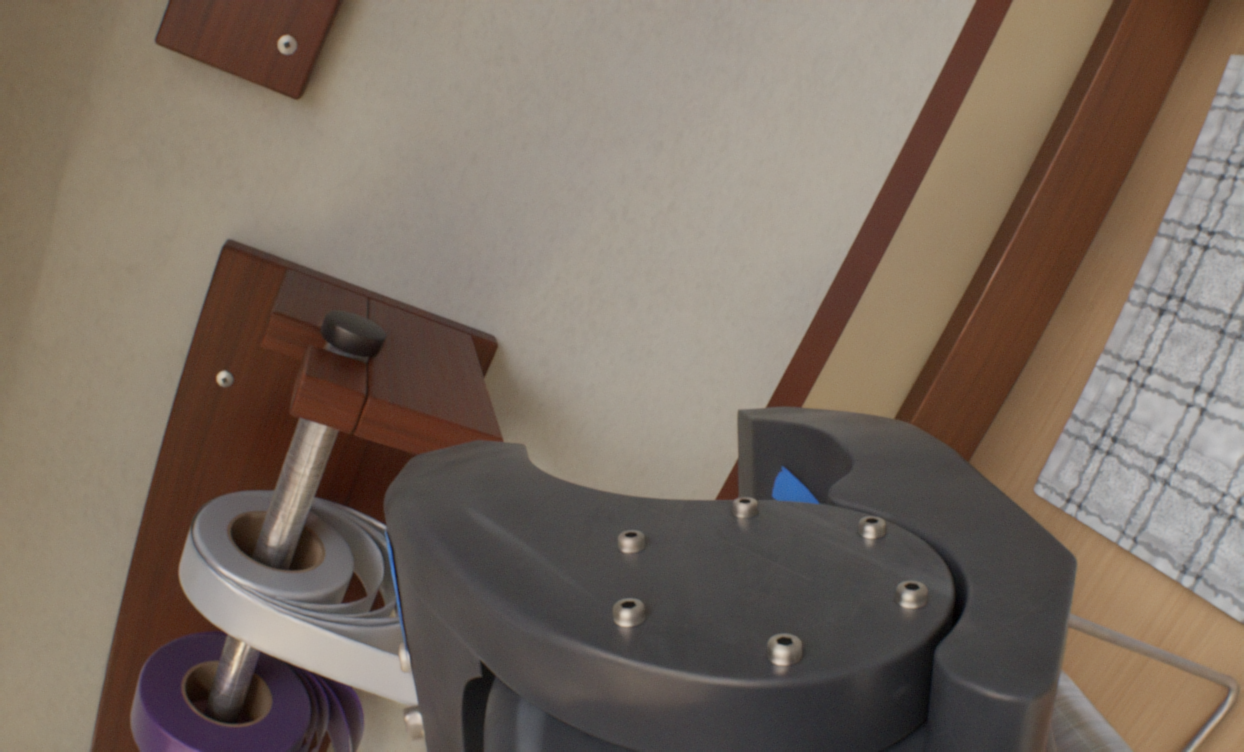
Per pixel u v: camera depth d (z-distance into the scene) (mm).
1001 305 474
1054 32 439
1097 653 393
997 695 68
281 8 317
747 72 401
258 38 319
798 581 90
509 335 419
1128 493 405
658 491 480
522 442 444
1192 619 355
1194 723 336
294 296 333
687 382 458
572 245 411
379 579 358
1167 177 440
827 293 461
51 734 429
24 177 324
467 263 399
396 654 339
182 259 359
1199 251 405
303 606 311
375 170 370
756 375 469
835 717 74
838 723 74
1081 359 461
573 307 423
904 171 446
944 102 437
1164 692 354
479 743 114
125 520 396
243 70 322
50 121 319
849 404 495
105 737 424
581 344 432
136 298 359
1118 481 412
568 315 424
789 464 156
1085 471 432
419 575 111
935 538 98
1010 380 498
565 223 405
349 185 369
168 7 303
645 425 461
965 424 501
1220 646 338
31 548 386
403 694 316
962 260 479
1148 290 428
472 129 376
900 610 83
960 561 92
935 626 79
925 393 484
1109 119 447
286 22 319
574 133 390
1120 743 221
